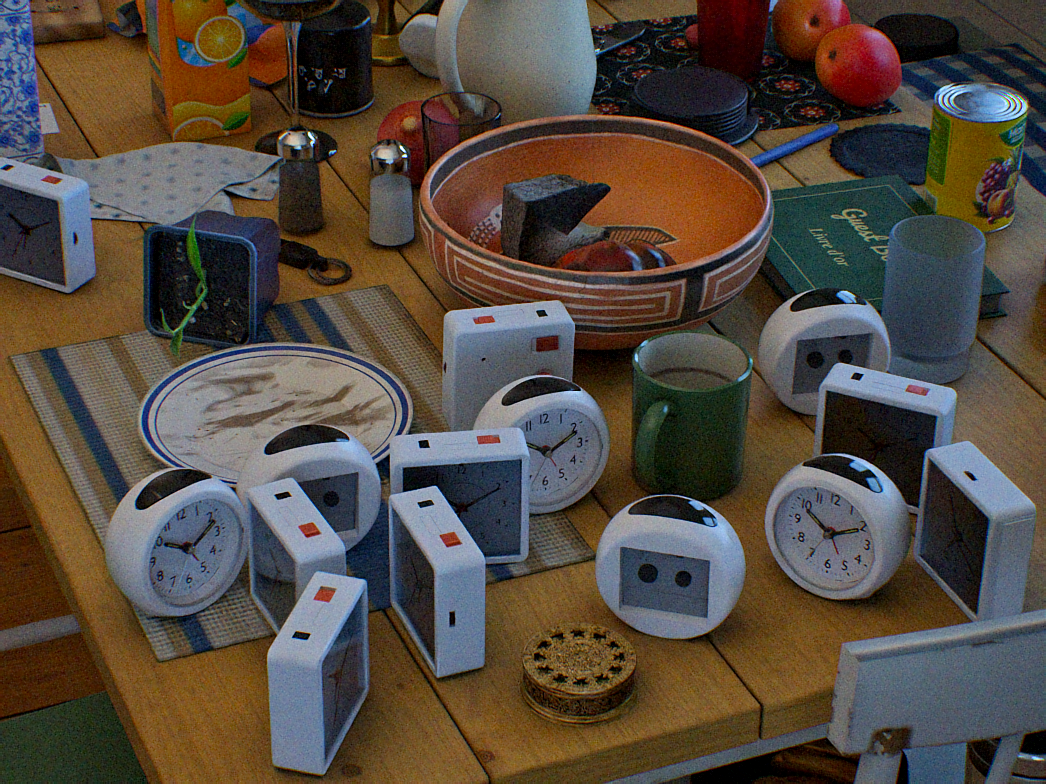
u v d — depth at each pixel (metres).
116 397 1.856
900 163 2.199
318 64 2.236
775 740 1.738
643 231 2.027
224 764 1.509
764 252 1.895
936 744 1.420
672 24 2.451
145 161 2.166
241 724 1.541
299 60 2.243
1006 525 1.591
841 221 2.062
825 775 1.888
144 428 1.785
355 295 1.989
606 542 1.593
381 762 1.513
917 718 1.401
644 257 1.870
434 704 1.560
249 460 1.654
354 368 1.863
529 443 1.710
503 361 1.789
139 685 1.573
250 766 1.508
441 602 1.546
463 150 1.981
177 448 1.772
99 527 1.714
